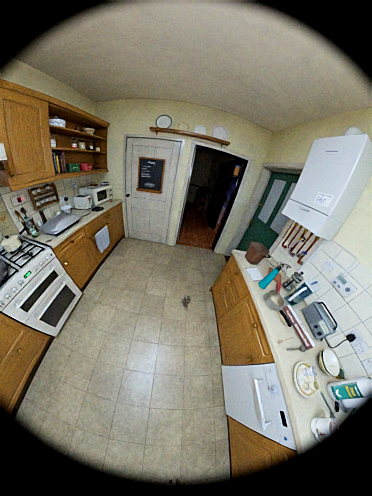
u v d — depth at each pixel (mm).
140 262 1907
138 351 849
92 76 480
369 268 245
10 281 337
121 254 1963
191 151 1439
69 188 1175
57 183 966
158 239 2408
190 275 1876
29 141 385
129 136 1310
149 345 924
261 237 1627
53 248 714
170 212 2030
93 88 659
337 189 360
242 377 485
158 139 1364
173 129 1195
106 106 1017
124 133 1289
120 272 1639
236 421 287
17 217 577
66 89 504
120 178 1700
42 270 595
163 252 2244
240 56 287
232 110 1004
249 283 785
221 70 455
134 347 872
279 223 1296
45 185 800
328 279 498
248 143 1297
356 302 271
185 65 463
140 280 1608
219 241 2342
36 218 792
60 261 800
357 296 276
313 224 532
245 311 755
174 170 1630
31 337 400
